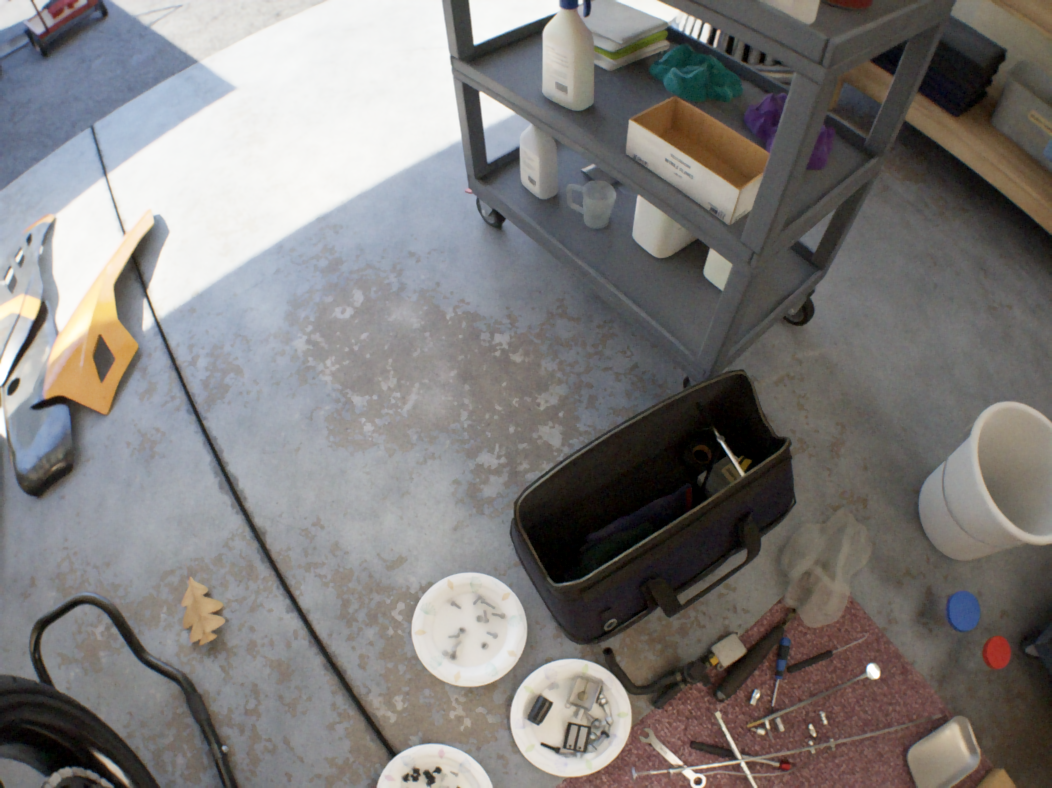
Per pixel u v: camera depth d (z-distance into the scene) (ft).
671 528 3.040
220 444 4.231
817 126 2.008
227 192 5.645
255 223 5.367
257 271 5.052
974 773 2.804
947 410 4.108
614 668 3.351
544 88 3.395
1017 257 4.892
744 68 3.501
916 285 4.714
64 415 4.271
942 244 4.961
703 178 2.803
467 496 3.977
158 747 3.154
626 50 3.530
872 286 4.713
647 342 4.502
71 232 5.627
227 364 4.580
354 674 3.429
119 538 3.877
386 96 6.284
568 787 3.056
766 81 3.434
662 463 3.997
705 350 3.490
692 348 3.824
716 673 3.332
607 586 2.998
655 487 3.917
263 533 3.888
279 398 4.401
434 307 4.741
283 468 4.120
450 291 4.812
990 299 4.630
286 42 7.262
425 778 3.114
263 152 5.934
